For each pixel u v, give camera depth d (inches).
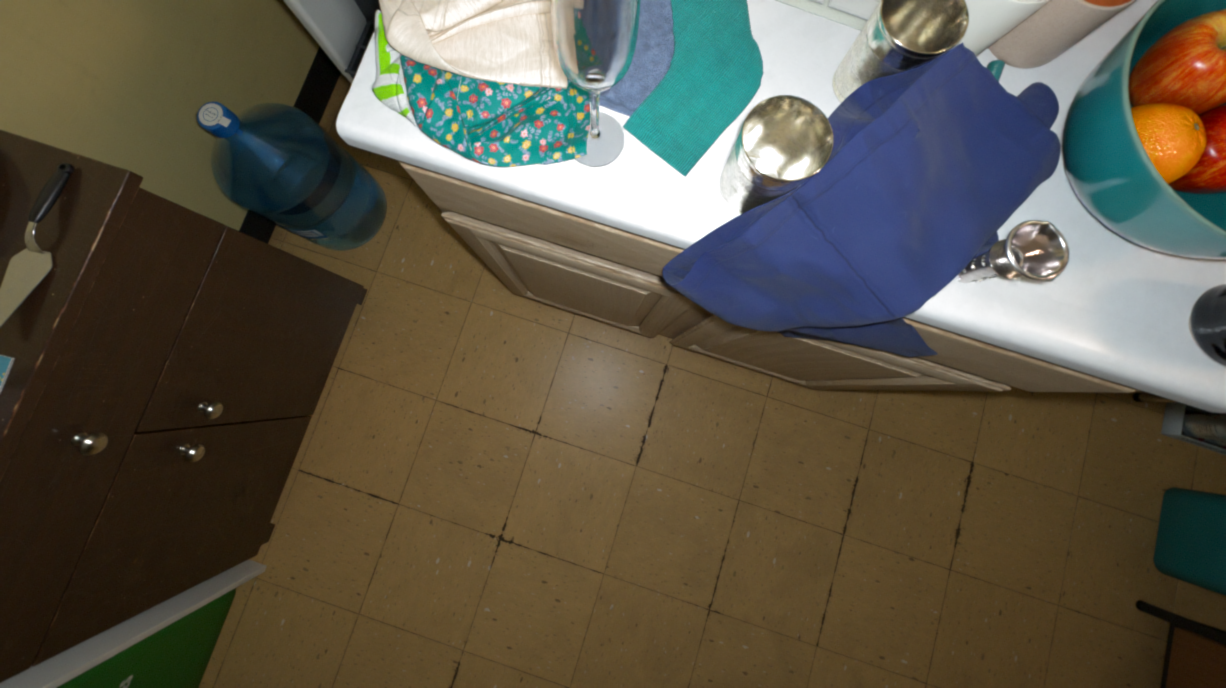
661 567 49.96
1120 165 14.12
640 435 51.77
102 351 26.64
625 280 26.92
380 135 17.99
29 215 23.45
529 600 49.51
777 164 17.42
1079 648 48.99
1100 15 15.47
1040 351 17.33
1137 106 15.67
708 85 18.15
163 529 34.77
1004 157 16.17
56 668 31.15
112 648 34.00
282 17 47.70
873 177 15.48
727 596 49.59
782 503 50.85
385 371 52.64
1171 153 14.74
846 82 17.34
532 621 49.24
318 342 46.16
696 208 17.58
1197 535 47.18
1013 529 50.53
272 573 49.81
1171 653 45.16
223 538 41.53
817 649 48.93
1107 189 14.86
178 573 37.60
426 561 50.00
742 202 16.56
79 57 33.08
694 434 51.79
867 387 36.55
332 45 33.06
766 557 50.11
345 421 51.91
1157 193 13.53
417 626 49.15
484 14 17.20
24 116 31.26
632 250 21.66
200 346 32.95
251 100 47.21
